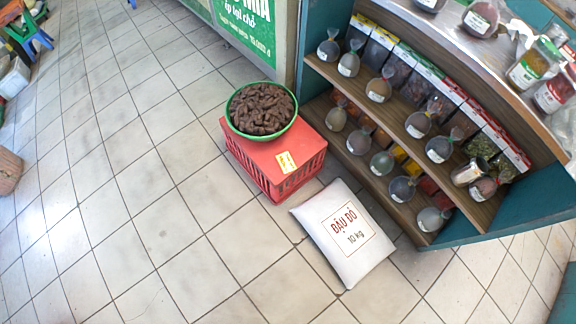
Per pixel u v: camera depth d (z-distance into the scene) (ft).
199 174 3.653
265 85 2.844
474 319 2.605
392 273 3.011
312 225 2.988
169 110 4.222
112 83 4.631
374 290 2.917
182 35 5.325
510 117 1.700
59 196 3.401
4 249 2.821
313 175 3.581
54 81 4.848
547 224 1.158
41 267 2.797
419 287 2.901
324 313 2.797
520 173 1.855
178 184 3.577
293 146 2.987
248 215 3.384
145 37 5.397
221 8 3.817
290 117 2.866
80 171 3.638
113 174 3.631
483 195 1.815
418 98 2.348
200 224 3.308
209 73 4.644
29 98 4.626
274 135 2.676
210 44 5.106
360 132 3.225
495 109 1.809
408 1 1.365
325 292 2.922
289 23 2.425
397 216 3.190
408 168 3.160
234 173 3.668
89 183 3.538
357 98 2.473
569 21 2.417
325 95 3.874
